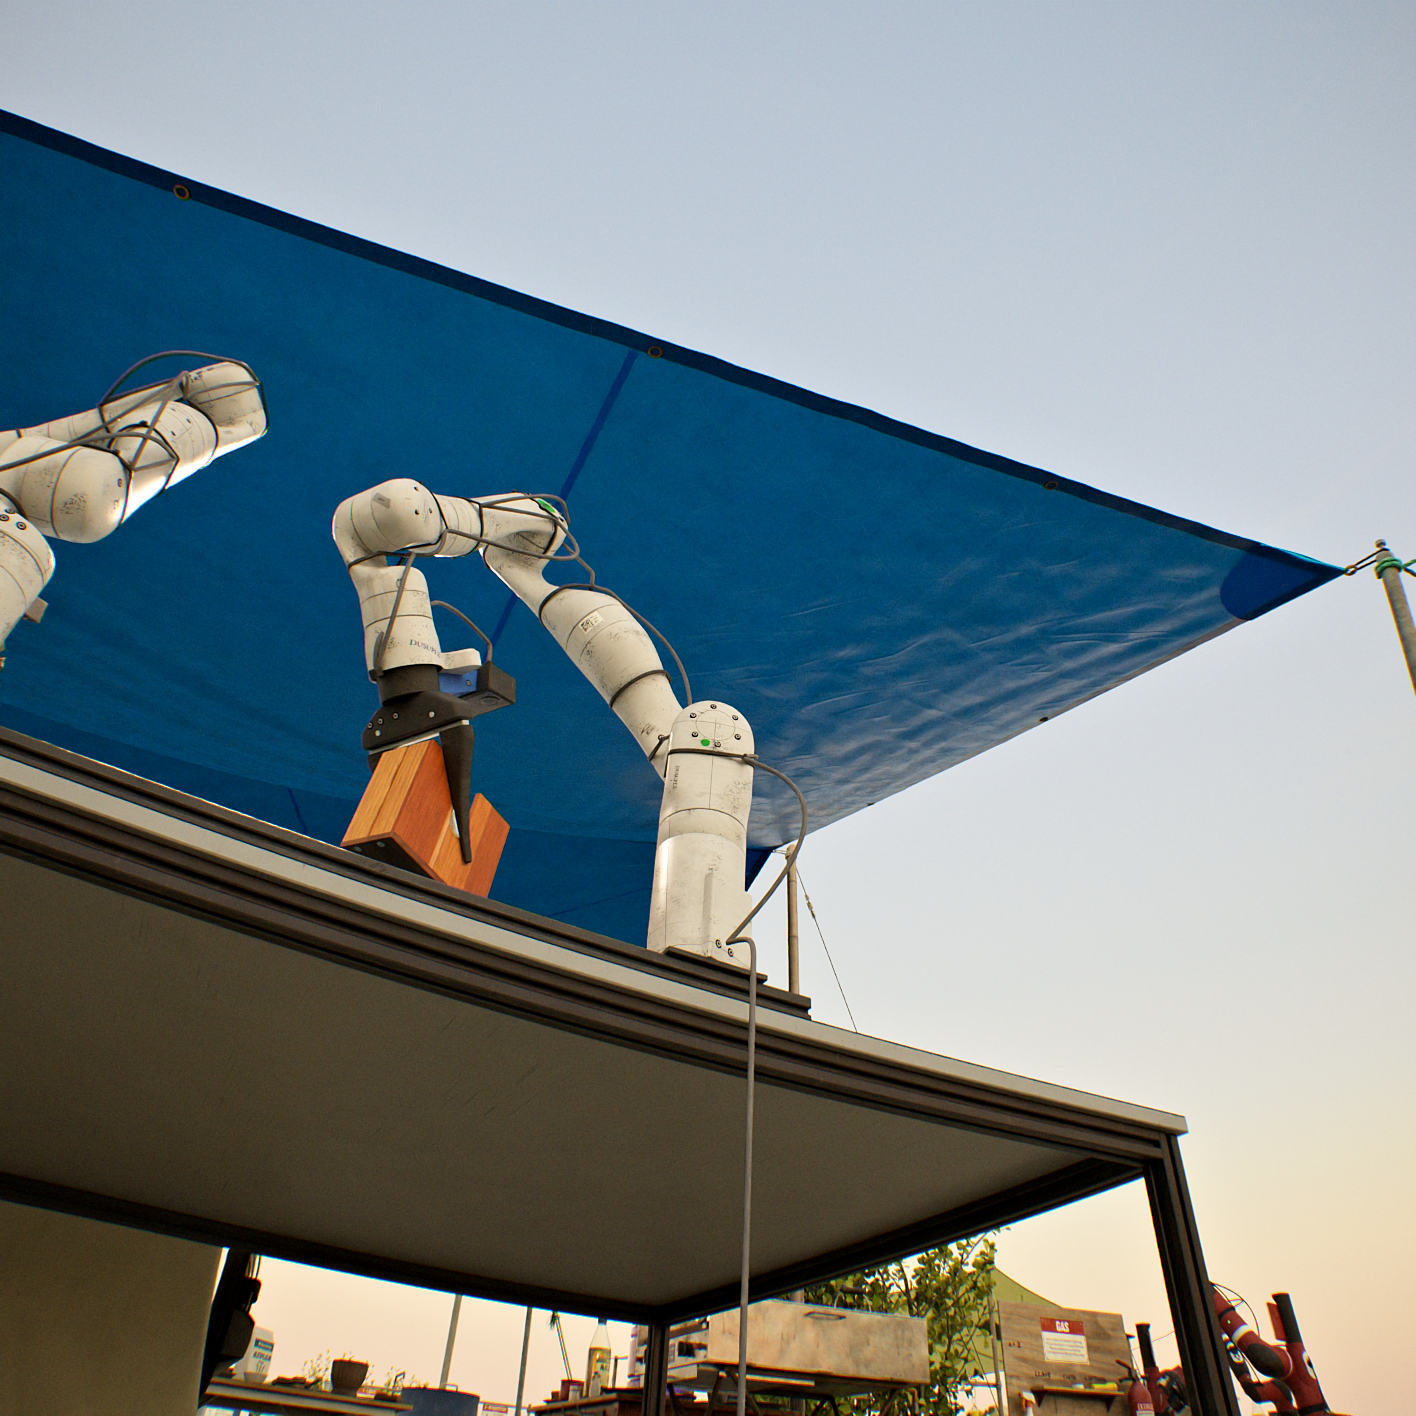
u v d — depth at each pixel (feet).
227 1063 3.333
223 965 2.763
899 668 8.579
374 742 3.247
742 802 3.418
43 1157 4.479
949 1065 3.100
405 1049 3.113
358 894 2.466
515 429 6.199
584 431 6.194
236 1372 11.907
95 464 2.851
